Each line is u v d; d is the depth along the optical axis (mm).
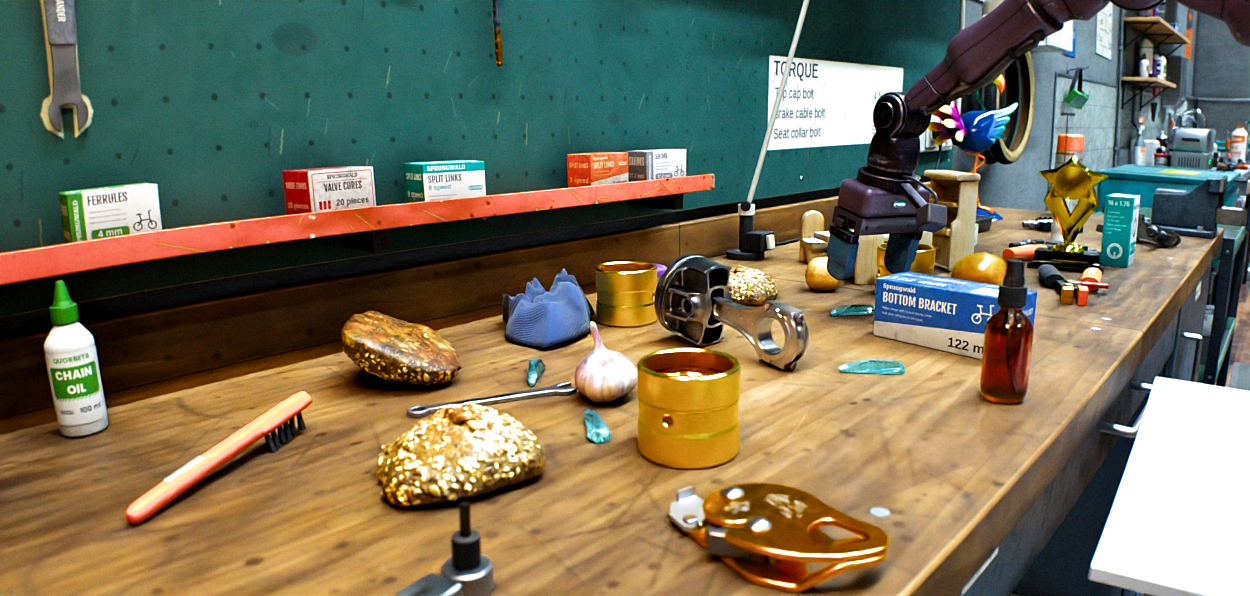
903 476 539
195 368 785
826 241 1226
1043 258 1260
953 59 793
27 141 641
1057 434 608
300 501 515
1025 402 672
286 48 811
